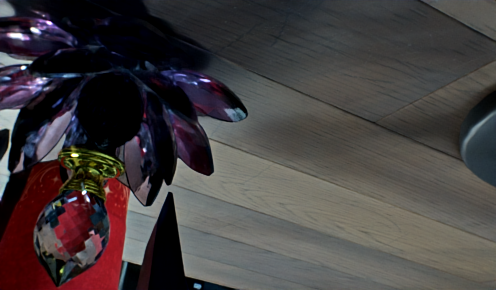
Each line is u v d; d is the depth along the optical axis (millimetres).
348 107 233
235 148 282
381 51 197
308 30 192
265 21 191
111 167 194
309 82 220
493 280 423
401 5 176
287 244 412
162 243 171
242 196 339
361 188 305
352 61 204
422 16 179
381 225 351
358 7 179
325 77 216
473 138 224
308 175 299
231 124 259
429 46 191
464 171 271
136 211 390
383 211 330
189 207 369
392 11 178
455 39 187
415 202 312
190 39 205
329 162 281
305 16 186
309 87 223
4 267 271
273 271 487
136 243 464
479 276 418
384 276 453
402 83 213
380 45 194
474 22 178
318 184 308
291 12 185
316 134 257
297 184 311
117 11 196
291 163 288
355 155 271
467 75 203
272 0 181
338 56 203
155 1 189
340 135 255
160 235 174
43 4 198
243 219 376
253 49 206
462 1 171
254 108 243
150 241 183
